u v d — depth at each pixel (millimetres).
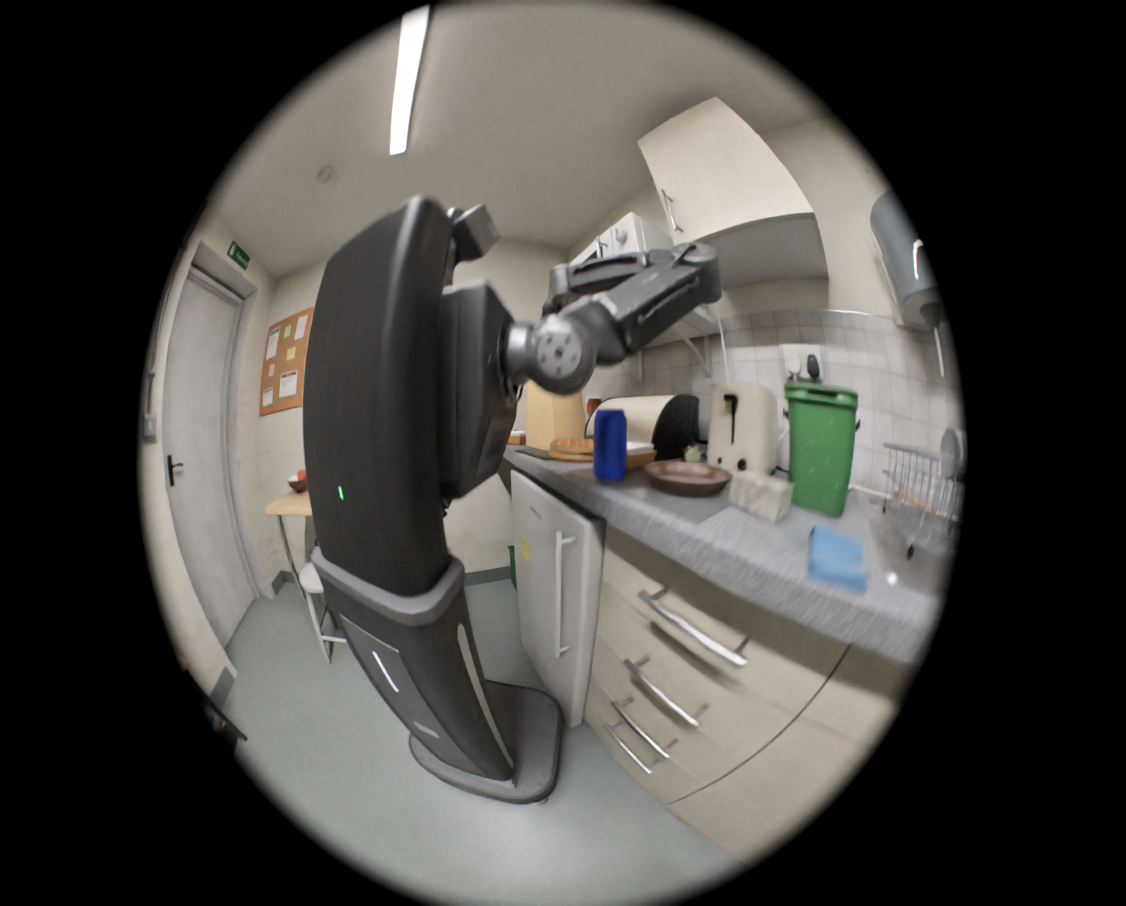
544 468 626
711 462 475
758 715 99
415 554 184
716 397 453
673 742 213
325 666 497
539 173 767
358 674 597
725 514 279
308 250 559
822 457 194
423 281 169
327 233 569
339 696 393
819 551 115
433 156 478
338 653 640
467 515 1532
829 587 72
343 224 605
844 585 56
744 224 264
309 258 640
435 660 177
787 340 425
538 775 289
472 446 270
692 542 241
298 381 887
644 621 358
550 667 712
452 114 241
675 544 265
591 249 716
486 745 217
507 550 1673
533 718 500
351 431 161
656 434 672
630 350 324
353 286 145
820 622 67
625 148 520
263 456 750
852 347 169
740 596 201
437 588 201
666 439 694
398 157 371
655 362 1001
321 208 330
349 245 139
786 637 120
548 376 311
